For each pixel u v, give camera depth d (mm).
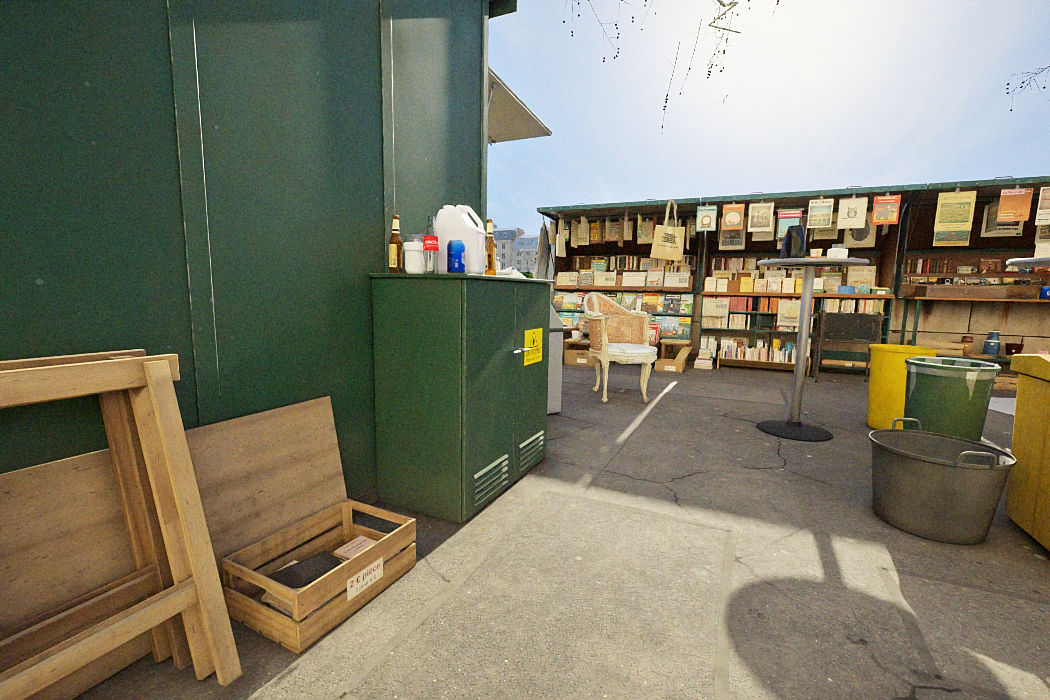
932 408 2321
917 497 1715
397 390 1823
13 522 935
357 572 1264
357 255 1749
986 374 2202
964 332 5028
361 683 1044
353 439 1800
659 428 3068
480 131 2454
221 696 1004
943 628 1256
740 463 2459
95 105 1029
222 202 1290
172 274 1191
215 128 1259
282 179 1448
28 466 975
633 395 4044
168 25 1140
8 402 811
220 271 1299
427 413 1773
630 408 3585
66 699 978
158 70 1131
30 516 957
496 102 3033
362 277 1779
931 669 1115
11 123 915
